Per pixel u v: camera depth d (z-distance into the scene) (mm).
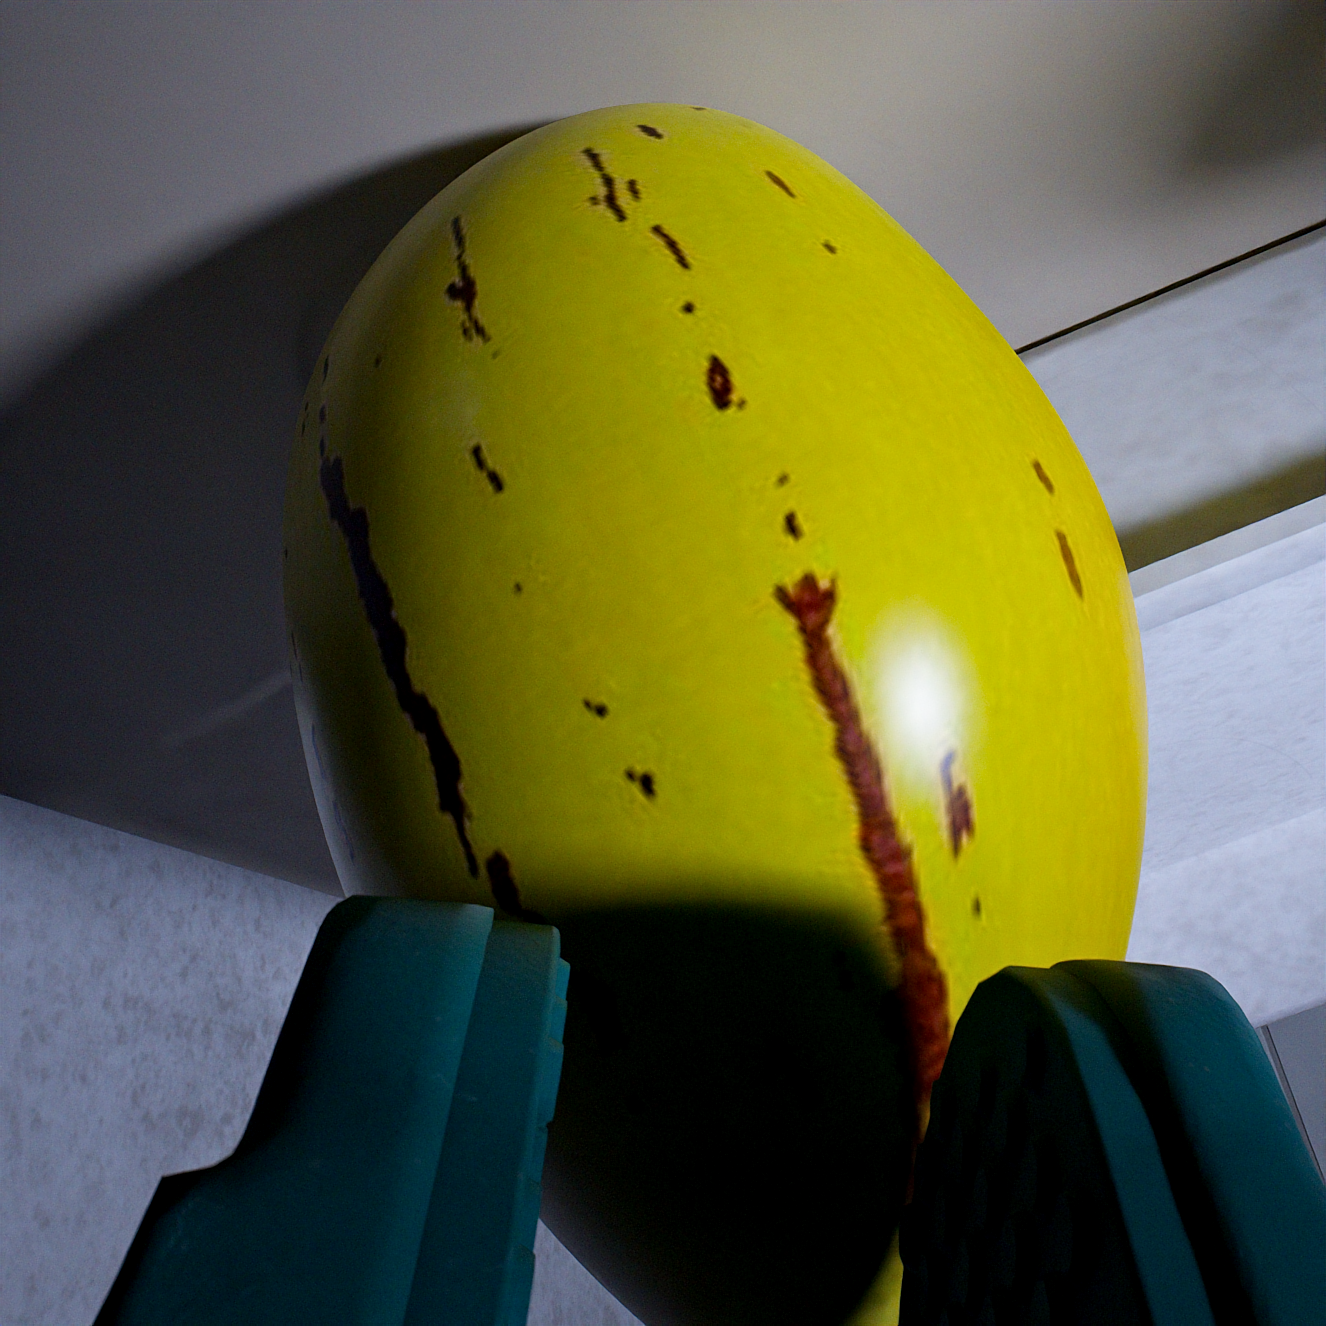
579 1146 84
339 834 97
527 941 61
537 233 108
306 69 133
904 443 97
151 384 158
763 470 92
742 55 145
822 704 86
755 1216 82
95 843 370
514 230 109
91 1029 346
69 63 126
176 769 223
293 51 131
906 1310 73
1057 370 188
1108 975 64
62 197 136
